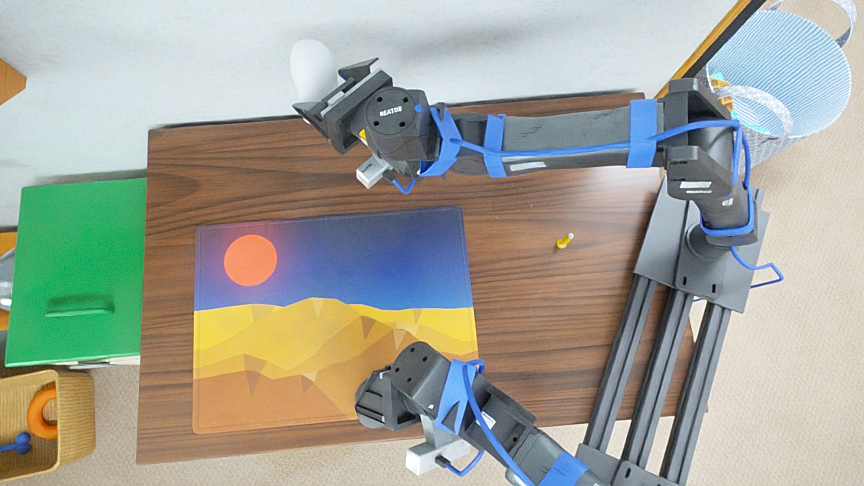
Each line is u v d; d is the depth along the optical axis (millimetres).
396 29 765
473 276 899
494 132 574
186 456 832
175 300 888
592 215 925
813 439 1506
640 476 784
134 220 1104
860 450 1501
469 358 865
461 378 553
